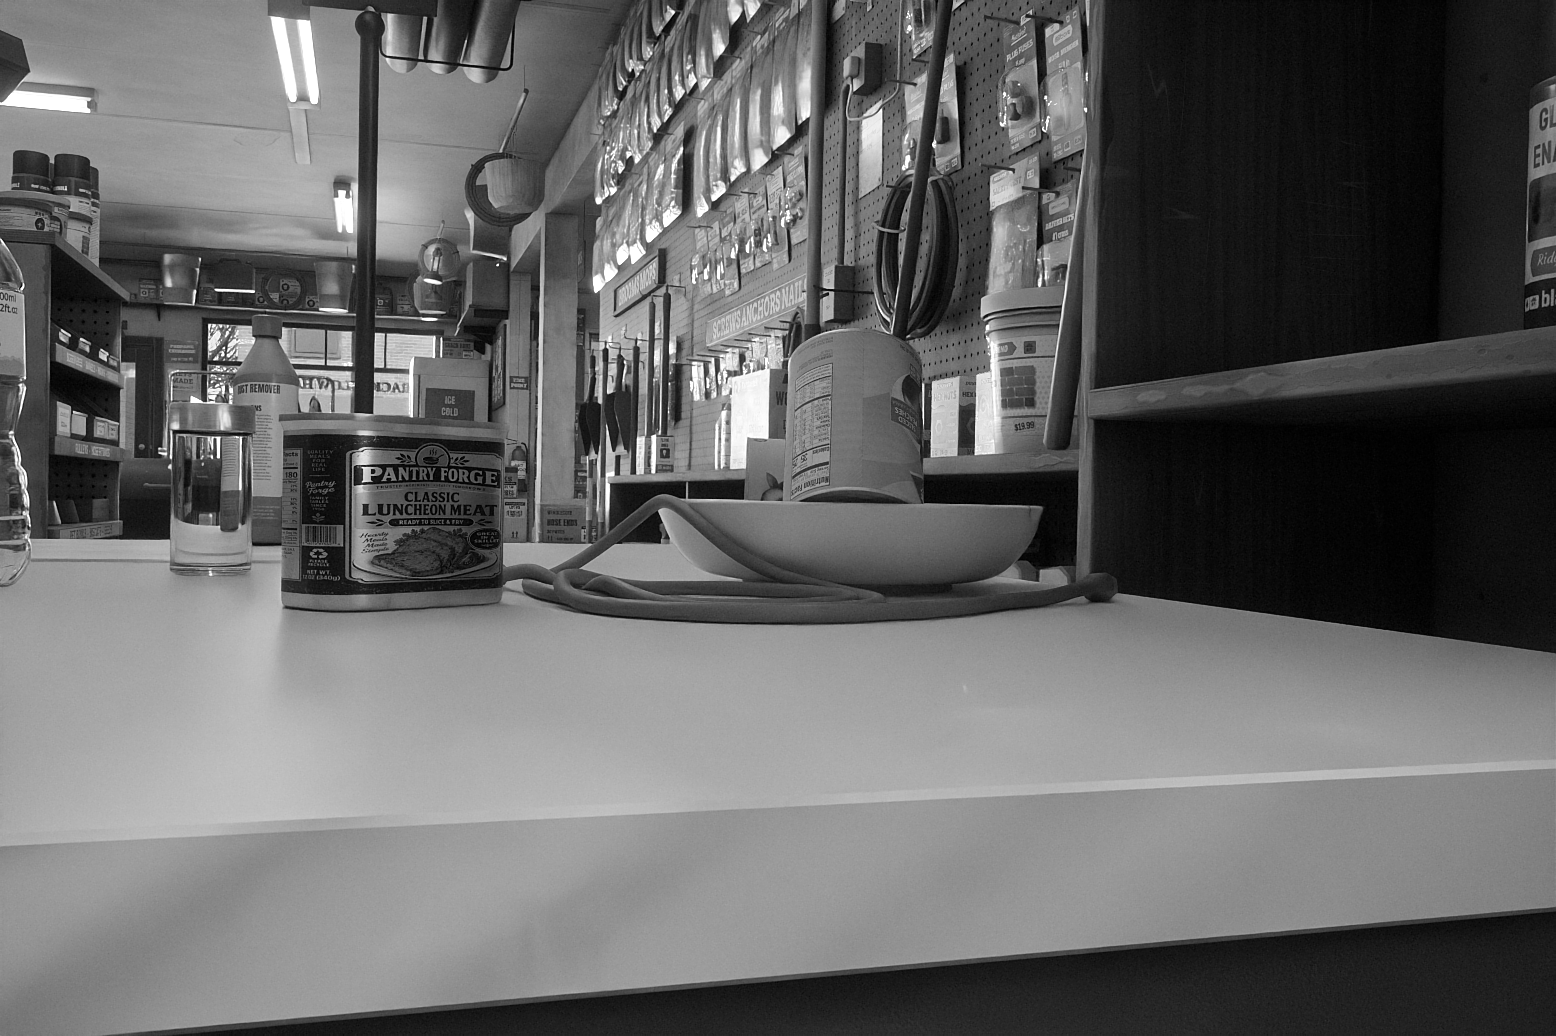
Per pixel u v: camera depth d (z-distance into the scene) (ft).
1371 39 3.169
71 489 10.224
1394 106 3.192
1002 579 2.953
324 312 39.361
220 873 0.674
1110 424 2.988
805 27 10.094
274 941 0.682
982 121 7.403
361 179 4.206
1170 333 3.028
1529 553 2.981
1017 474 5.163
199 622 1.675
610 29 18.663
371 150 4.208
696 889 0.745
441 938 0.706
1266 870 0.854
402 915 0.700
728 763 0.855
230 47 19.748
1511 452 3.032
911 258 7.204
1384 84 3.182
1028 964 0.843
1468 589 3.145
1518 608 3.007
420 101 22.295
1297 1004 0.902
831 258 9.799
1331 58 3.138
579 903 0.727
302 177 27.911
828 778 0.815
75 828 0.661
